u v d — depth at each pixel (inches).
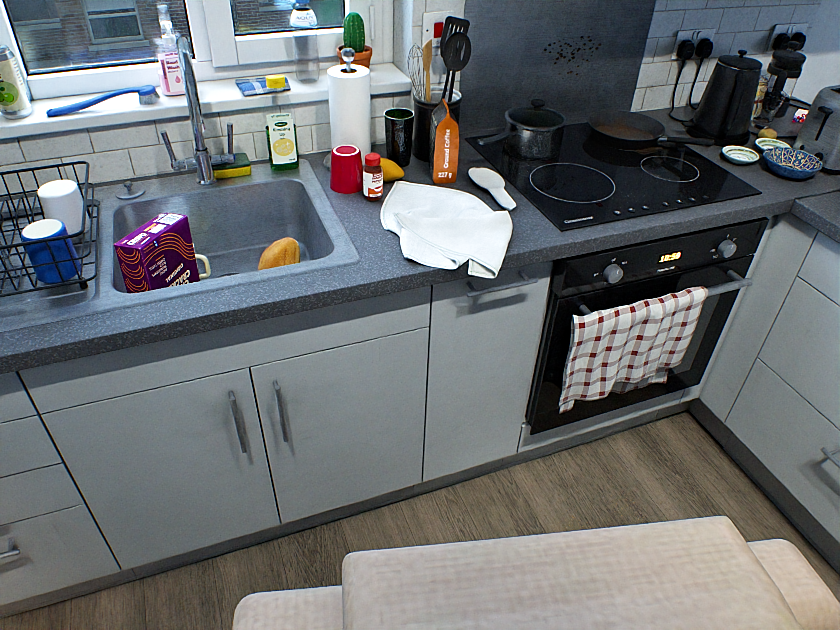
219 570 66.94
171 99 58.44
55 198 47.99
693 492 76.37
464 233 53.14
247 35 61.75
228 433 54.26
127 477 53.08
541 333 62.63
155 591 64.84
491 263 50.19
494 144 67.80
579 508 74.28
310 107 62.63
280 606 29.49
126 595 64.37
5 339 41.72
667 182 61.99
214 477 56.96
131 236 48.54
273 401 53.90
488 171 62.19
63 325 43.02
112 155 58.44
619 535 28.68
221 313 44.68
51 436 48.19
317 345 51.88
